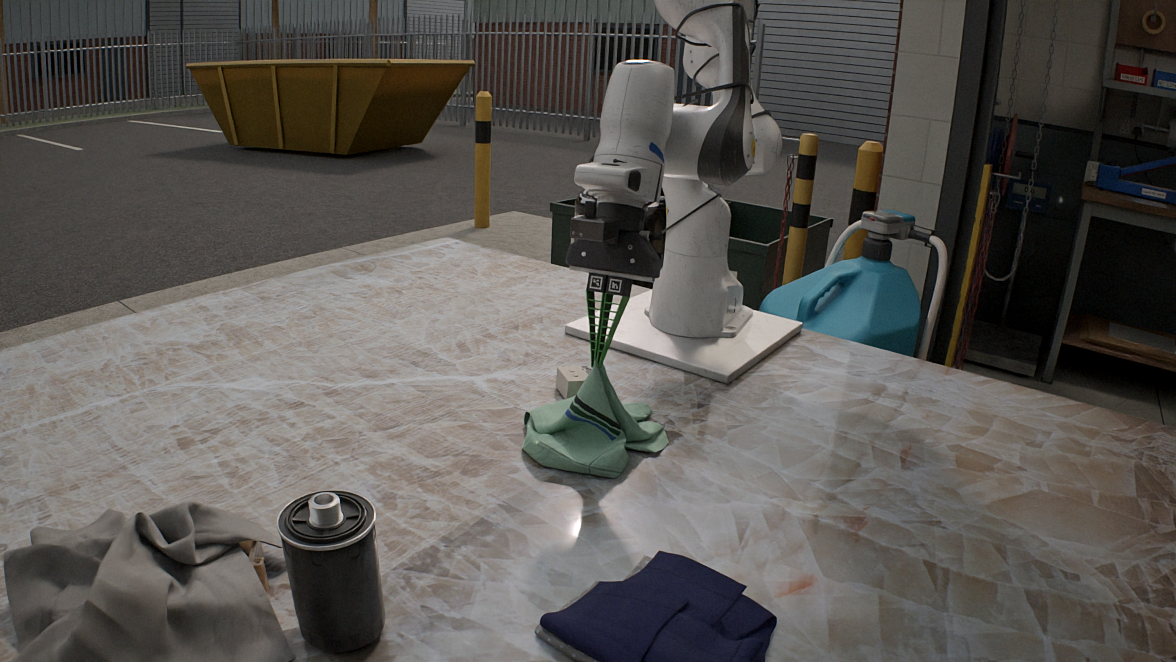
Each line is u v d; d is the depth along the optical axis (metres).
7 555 0.518
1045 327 3.561
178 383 0.992
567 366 1.150
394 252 1.732
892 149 2.519
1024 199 3.399
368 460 0.847
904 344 2.122
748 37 0.949
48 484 0.712
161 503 0.716
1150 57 2.939
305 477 0.799
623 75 0.852
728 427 0.985
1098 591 0.653
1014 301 3.630
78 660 0.451
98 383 0.964
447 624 0.602
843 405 1.066
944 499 0.827
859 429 0.994
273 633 0.555
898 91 2.453
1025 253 3.540
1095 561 0.702
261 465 0.813
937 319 2.575
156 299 3.474
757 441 0.951
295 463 0.825
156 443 0.830
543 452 0.857
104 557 0.521
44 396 0.905
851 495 0.833
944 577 0.687
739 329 1.294
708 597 0.627
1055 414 1.059
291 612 0.592
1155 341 2.978
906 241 2.572
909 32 2.375
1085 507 0.806
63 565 0.533
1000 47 2.215
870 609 0.643
